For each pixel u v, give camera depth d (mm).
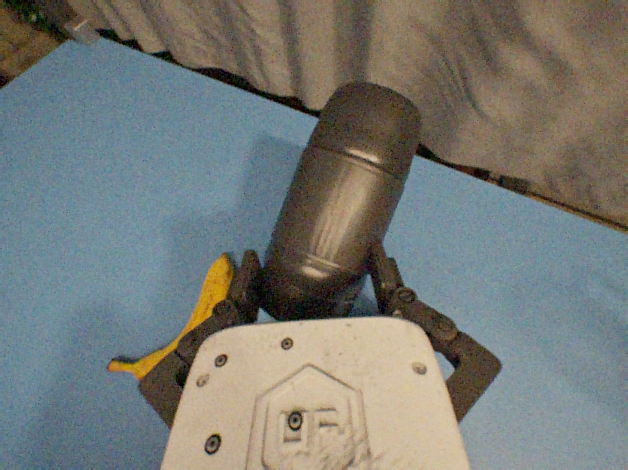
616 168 272
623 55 201
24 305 345
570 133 271
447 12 246
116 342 314
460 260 312
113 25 551
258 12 339
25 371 311
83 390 296
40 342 323
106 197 404
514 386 258
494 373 112
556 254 304
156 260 352
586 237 308
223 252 347
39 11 1140
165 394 117
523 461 235
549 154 302
